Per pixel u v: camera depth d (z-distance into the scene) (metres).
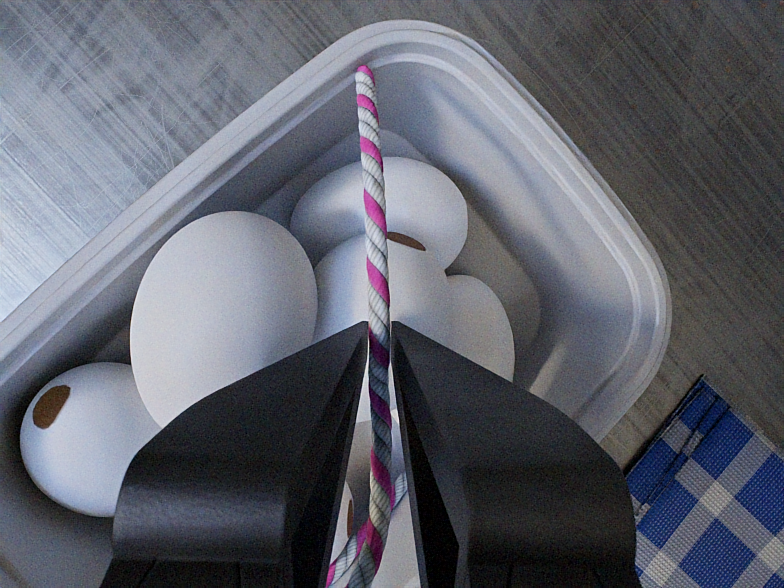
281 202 0.218
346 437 0.119
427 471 0.114
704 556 0.235
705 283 0.242
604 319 0.187
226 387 0.096
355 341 0.126
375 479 0.138
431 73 0.170
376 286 0.132
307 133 0.176
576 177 0.164
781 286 0.247
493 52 0.230
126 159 0.211
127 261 0.153
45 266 0.207
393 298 0.152
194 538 0.069
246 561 0.069
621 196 0.237
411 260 0.157
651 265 0.165
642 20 0.239
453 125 0.190
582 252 0.185
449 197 0.188
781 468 0.237
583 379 0.179
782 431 0.246
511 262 0.230
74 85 0.209
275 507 0.069
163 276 0.135
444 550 0.103
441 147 0.208
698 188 0.242
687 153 0.241
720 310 0.243
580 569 0.070
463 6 0.229
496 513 0.069
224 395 0.092
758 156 0.246
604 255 0.176
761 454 0.236
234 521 0.069
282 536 0.069
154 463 0.072
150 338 0.132
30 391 0.175
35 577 0.152
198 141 0.215
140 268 0.164
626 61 0.238
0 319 0.205
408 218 0.181
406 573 0.167
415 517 0.112
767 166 0.246
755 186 0.245
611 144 0.237
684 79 0.241
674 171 0.240
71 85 0.209
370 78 0.155
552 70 0.233
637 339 0.172
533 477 0.071
